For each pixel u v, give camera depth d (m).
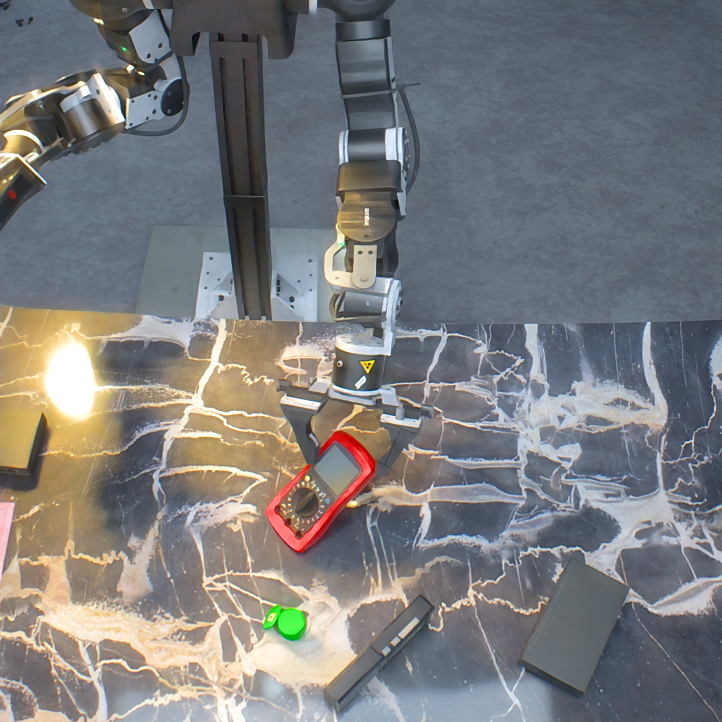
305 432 0.807
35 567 0.726
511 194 2.359
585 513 0.895
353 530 0.836
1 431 0.811
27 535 0.750
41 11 2.688
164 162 2.221
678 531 0.890
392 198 0.902
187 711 0.653
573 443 0.968
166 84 1.011
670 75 2.999
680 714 0.720
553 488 0.915
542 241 2.231
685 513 0.910
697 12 3.431
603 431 0.987
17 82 2.374
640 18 3.300
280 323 1.037
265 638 0.725
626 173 2.515
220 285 1.332
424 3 3.112
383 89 0.935
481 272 2.108
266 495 0.849
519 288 2.086
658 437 0.991
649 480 0.940
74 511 0.784
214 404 0.926
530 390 1.021
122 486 0.820
